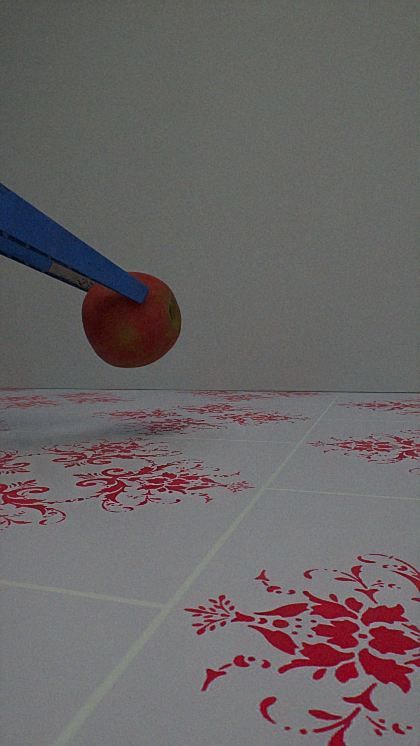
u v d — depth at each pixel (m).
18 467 0.296
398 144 0.673
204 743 0.089
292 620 0.128
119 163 0.796
